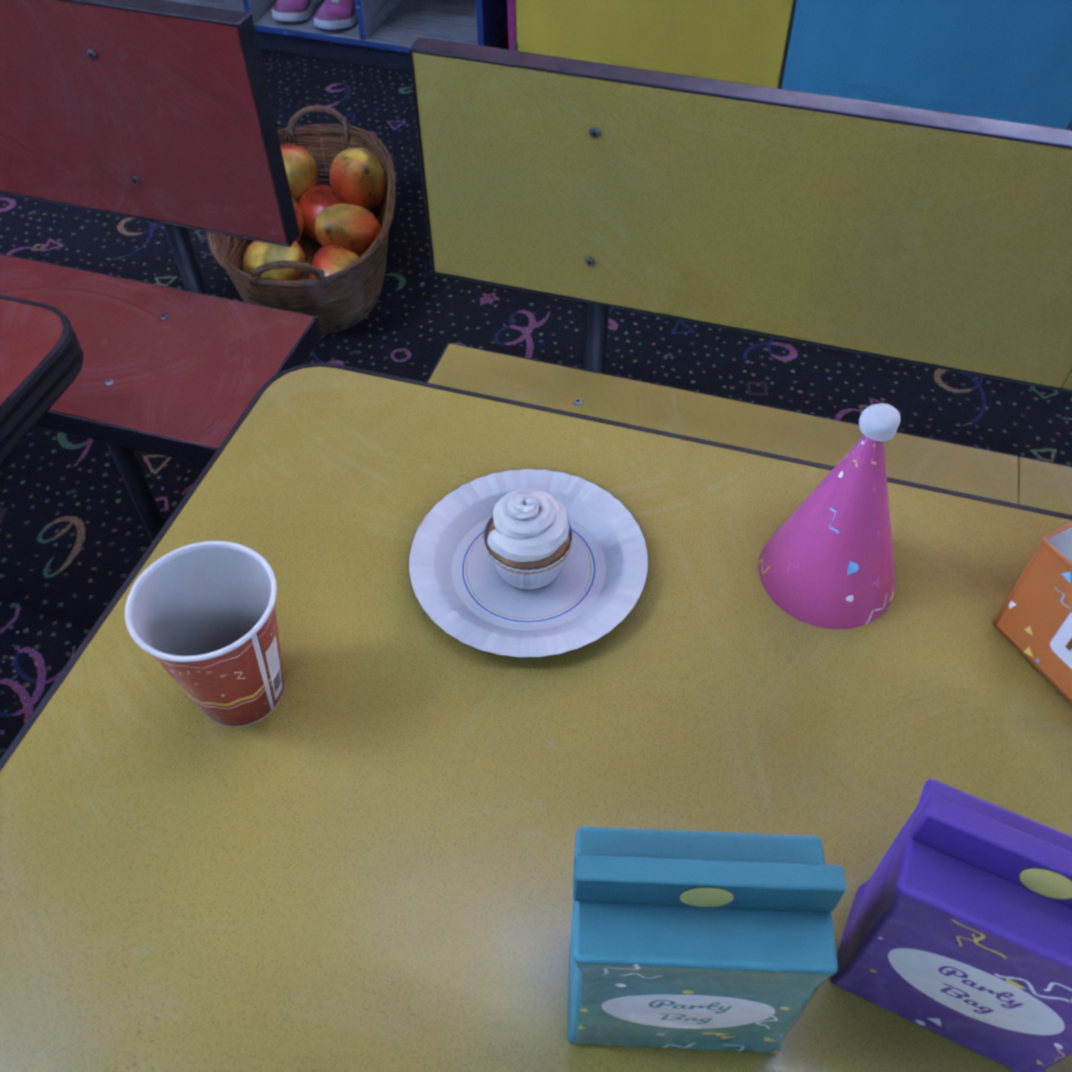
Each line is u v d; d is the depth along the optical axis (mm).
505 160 1126
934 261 1071
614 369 2034
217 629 704
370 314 2139
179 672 622
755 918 465
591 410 1310
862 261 1095
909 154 994
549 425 879
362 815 654
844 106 989
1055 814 657
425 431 874
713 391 1994
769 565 765
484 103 1082
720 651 734
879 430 644
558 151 1099
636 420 1299
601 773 673
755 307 1178
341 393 903
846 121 987
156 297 1452
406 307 2154
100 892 622
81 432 1318
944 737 691
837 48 2228
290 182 2189
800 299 1153
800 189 1053
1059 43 2098
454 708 703
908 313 1127
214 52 1128
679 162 1069
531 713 701
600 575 776
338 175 2135
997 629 746
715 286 1172
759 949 456
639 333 2104
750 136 1026
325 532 802
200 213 1310
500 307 2156
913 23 2147
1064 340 1097
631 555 773
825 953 455
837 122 991
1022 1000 497
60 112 1252
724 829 649
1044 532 806
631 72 1029
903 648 736
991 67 2168
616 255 1178
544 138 1093
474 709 703
